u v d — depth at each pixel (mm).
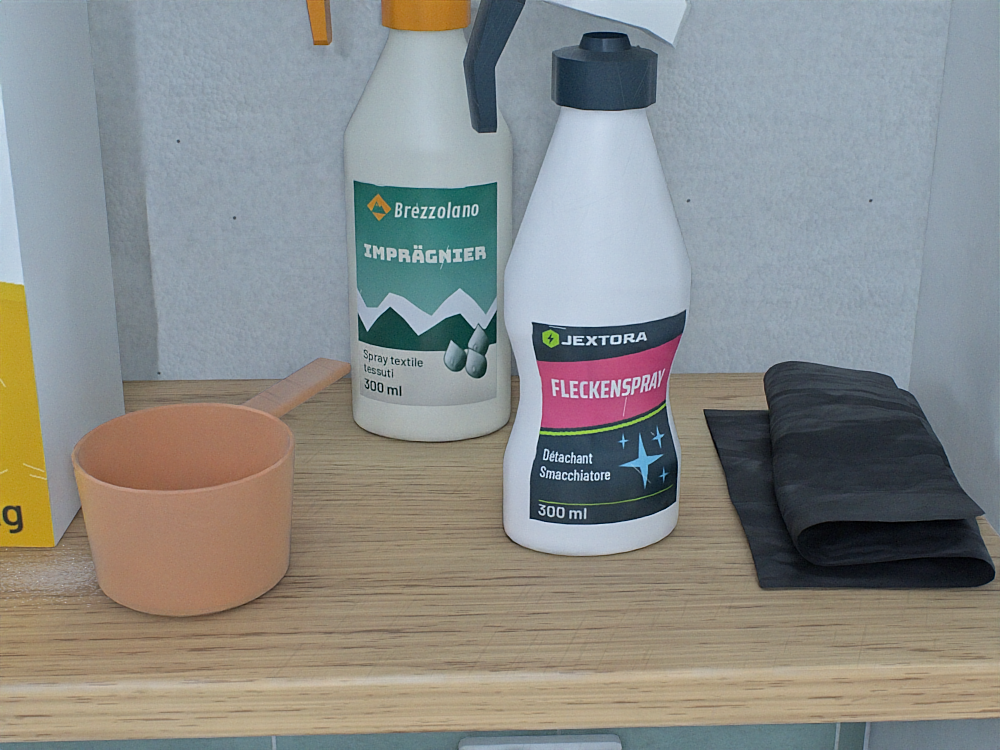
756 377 719
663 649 494
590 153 505
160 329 716
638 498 546
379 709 481
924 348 719
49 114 543
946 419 690
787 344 734
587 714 486
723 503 594
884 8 677
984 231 639
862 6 676
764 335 732
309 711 480
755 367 738
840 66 686
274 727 482
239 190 693
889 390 659
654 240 517
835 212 711
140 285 707
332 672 480
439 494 600
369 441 647
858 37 681
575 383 529
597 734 801
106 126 679
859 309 730
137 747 790
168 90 675
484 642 497
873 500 554
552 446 538
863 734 810
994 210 628
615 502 543
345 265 709
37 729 478
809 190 707
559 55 503
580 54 499
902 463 597
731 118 692
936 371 702
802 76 687
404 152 599
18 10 509
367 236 618
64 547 557
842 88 690
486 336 634
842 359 739
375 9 666
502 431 658
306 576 538
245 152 687
